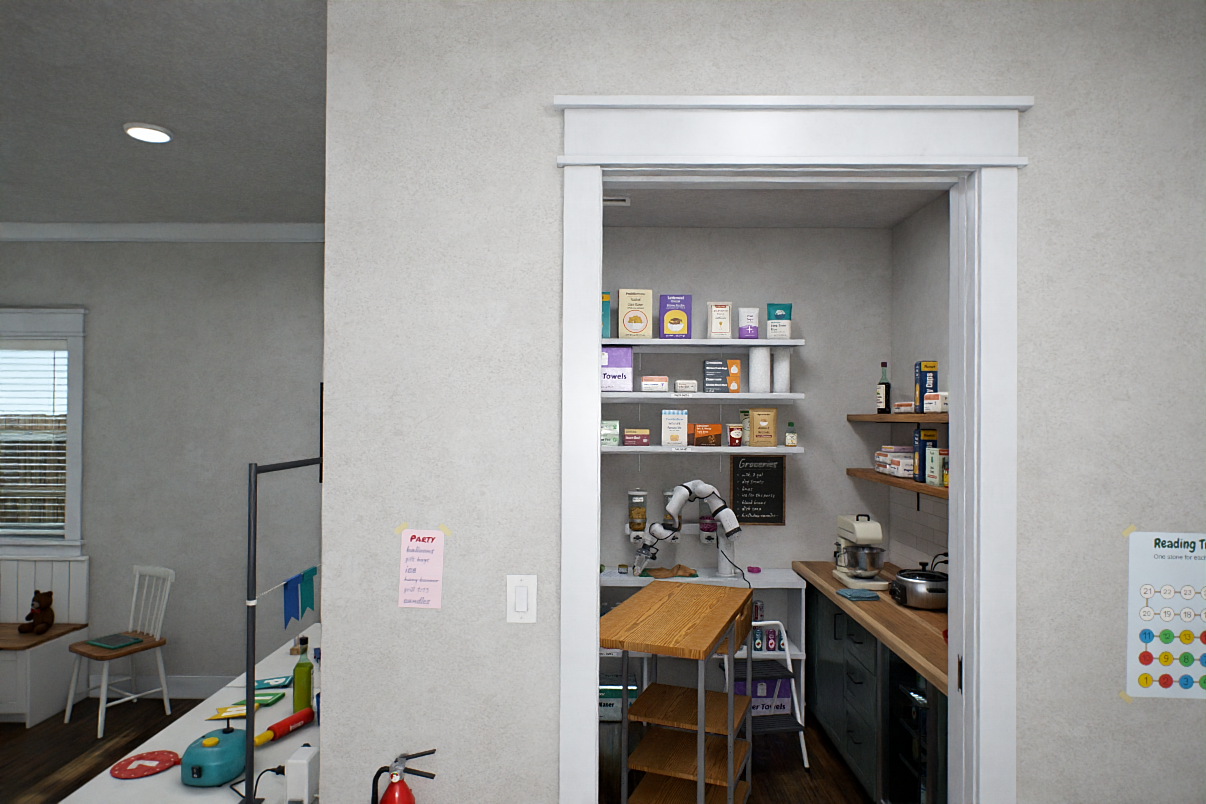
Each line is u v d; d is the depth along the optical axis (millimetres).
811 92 1932
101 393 4800
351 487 1941
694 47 1937
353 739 1935
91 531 4794
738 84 1935
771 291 4744
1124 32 1921
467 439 1937
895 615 3442
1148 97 1919
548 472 1934
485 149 1943
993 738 1892
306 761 2035
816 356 4737
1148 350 1914
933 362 3701
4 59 2554
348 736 1936
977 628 1908
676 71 1937
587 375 1914
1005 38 1926
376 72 1948
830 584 4072
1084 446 1915
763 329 4743
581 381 1914
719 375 4493
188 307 4796
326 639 1938
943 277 3995
